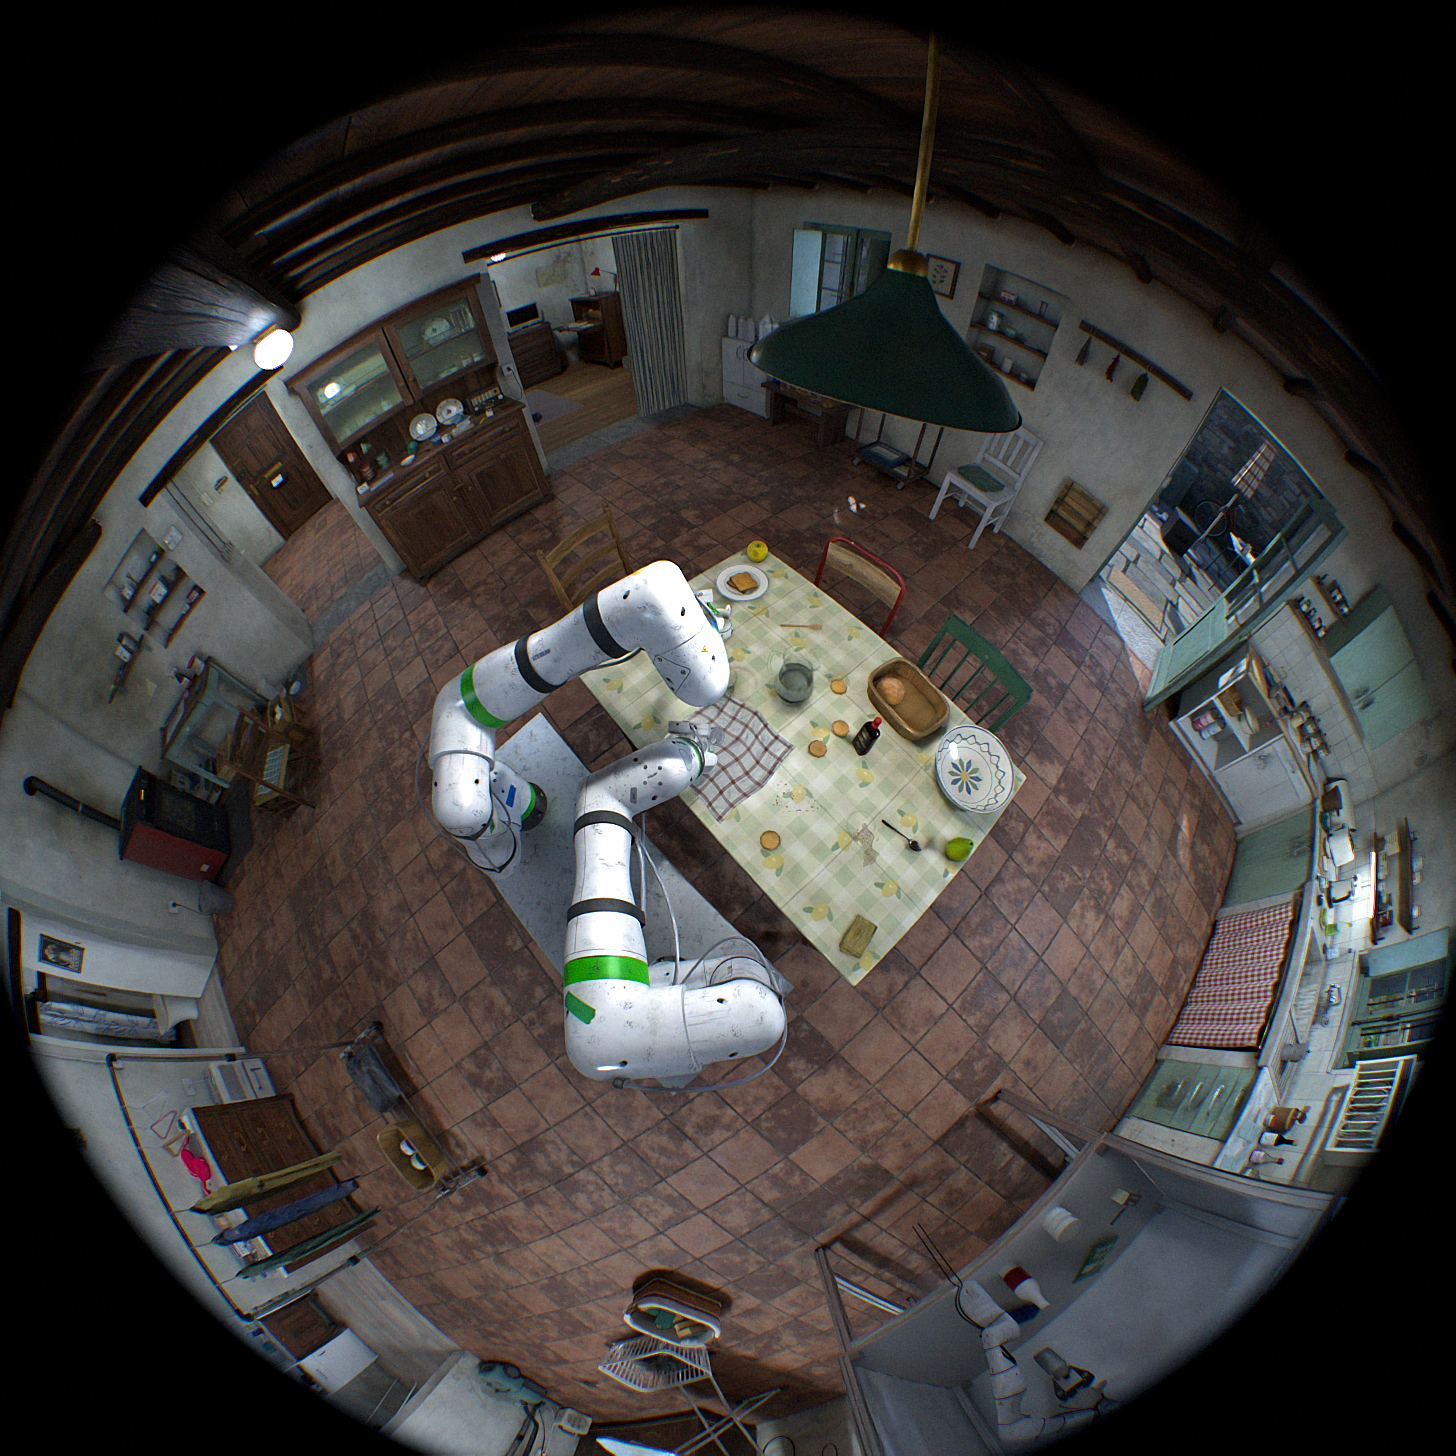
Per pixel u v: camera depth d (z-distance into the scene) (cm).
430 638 239.3
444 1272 85.6
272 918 165.8
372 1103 120.8
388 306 104.4
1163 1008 140.3
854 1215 118.8
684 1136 139.3
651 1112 143.8
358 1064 126.7
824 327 30.1
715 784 118.3
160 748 140.8
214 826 168.7
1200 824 180.7
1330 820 85.9
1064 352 130.9
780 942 172.7
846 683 130.0
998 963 163.7
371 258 61.7
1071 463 188.0
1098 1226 50.3
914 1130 135.8
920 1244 106.2
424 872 182.9
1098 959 158.5
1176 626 248.2
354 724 216.8
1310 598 76.8
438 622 244.3
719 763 120.6
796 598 143.1
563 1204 120.8
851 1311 88.0
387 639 242.2
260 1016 138.0
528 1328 73.1
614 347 387.6
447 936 171.3
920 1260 101.0
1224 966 122.0
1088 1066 136.2
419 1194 110.9
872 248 144.8
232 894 168.3
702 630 60.0
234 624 167.8
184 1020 114.9
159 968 90.3
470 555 269.0
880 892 106.5
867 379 29.6
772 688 129.5
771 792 117.4
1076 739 205.8
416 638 240.3
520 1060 150.7
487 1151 129.5
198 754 181.8
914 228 18.0
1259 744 138.9
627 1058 43.3
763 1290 99.7
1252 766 147.0
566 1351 66.1
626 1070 43.3
